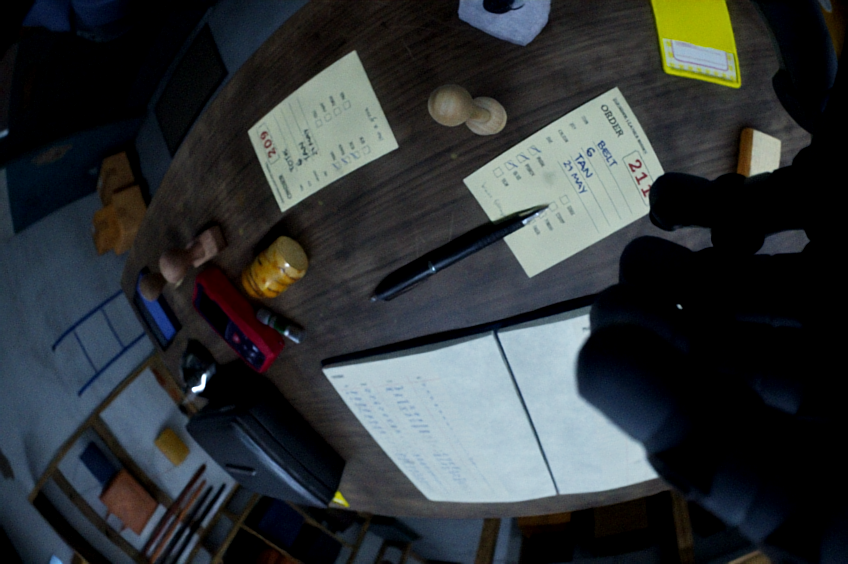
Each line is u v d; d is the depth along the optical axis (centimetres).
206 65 100.3
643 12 11.2
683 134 14.2
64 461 68.6
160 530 111.4
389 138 18.6
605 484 28.1
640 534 129.4
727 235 5.2
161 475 138.9
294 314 27.8
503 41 14.5
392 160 19.4
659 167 15.5
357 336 27.1
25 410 50.6
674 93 13.2
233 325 27.1
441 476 33.1
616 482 27.7
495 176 18.4
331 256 23.8
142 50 73.4
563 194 17.9
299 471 31.8
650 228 17.5
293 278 22.4
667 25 11.0
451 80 16.3
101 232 111.5
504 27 13.1
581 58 13.9
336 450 38.4
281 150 20.3
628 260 6.0
